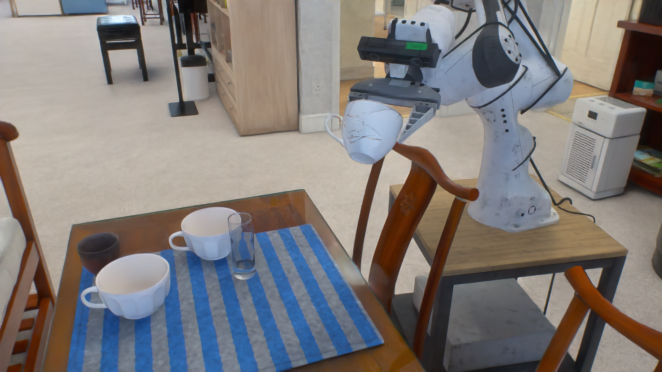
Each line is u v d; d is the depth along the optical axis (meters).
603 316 0.626
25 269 1.431
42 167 2.752
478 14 0.892
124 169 2.742
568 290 1.844
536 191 1.207
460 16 3.350
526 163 1.168
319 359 0.794
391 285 1.099
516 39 1.107
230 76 3.239
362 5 4.294
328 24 3.051
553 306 1.762
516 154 1.143
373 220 2.282
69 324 0.870
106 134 3.219
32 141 3.094
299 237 1.113
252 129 3.216
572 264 1.119
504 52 0.827
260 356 0.796
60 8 7.756
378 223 2.259
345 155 2.960
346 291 0.945
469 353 1.271
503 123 1.107
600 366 1.516
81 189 2.521
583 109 2.447
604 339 1.619
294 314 0.886
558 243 1.153
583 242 1.158
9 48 5.576
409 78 0.805
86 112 3.610
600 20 4.262
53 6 7.716
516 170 1.162
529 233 1.191
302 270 1.003
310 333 0.844
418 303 1.487
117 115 3.560
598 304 0.634
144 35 6.407
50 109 3.661
